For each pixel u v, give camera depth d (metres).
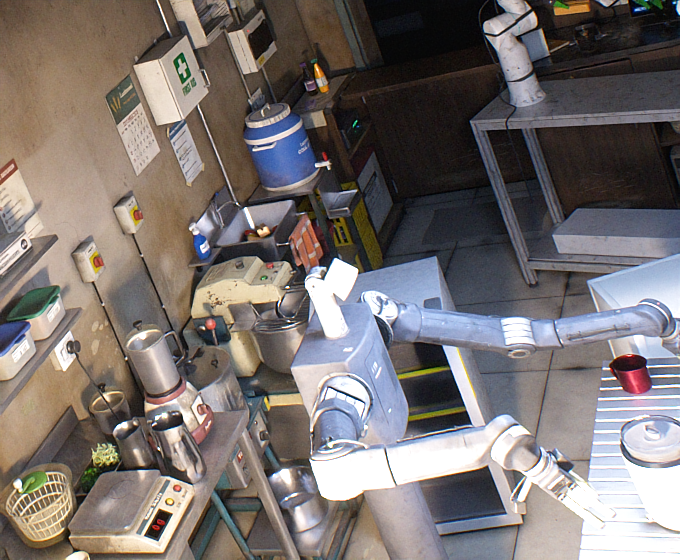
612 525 3.117
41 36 4.746
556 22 6.244
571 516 4.332
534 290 5.775
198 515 3.679
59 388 4.390
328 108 6.423
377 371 3.170
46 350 3.976
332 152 6.499
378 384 3.162
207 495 3.745
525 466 2.470
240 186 5.964
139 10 5.457
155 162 5.304
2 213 4.306
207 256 5.348
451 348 4.187
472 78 6.525
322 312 3.199
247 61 6.189
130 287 4.927
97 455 4.049
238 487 4.451
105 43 5.147
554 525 4.320
